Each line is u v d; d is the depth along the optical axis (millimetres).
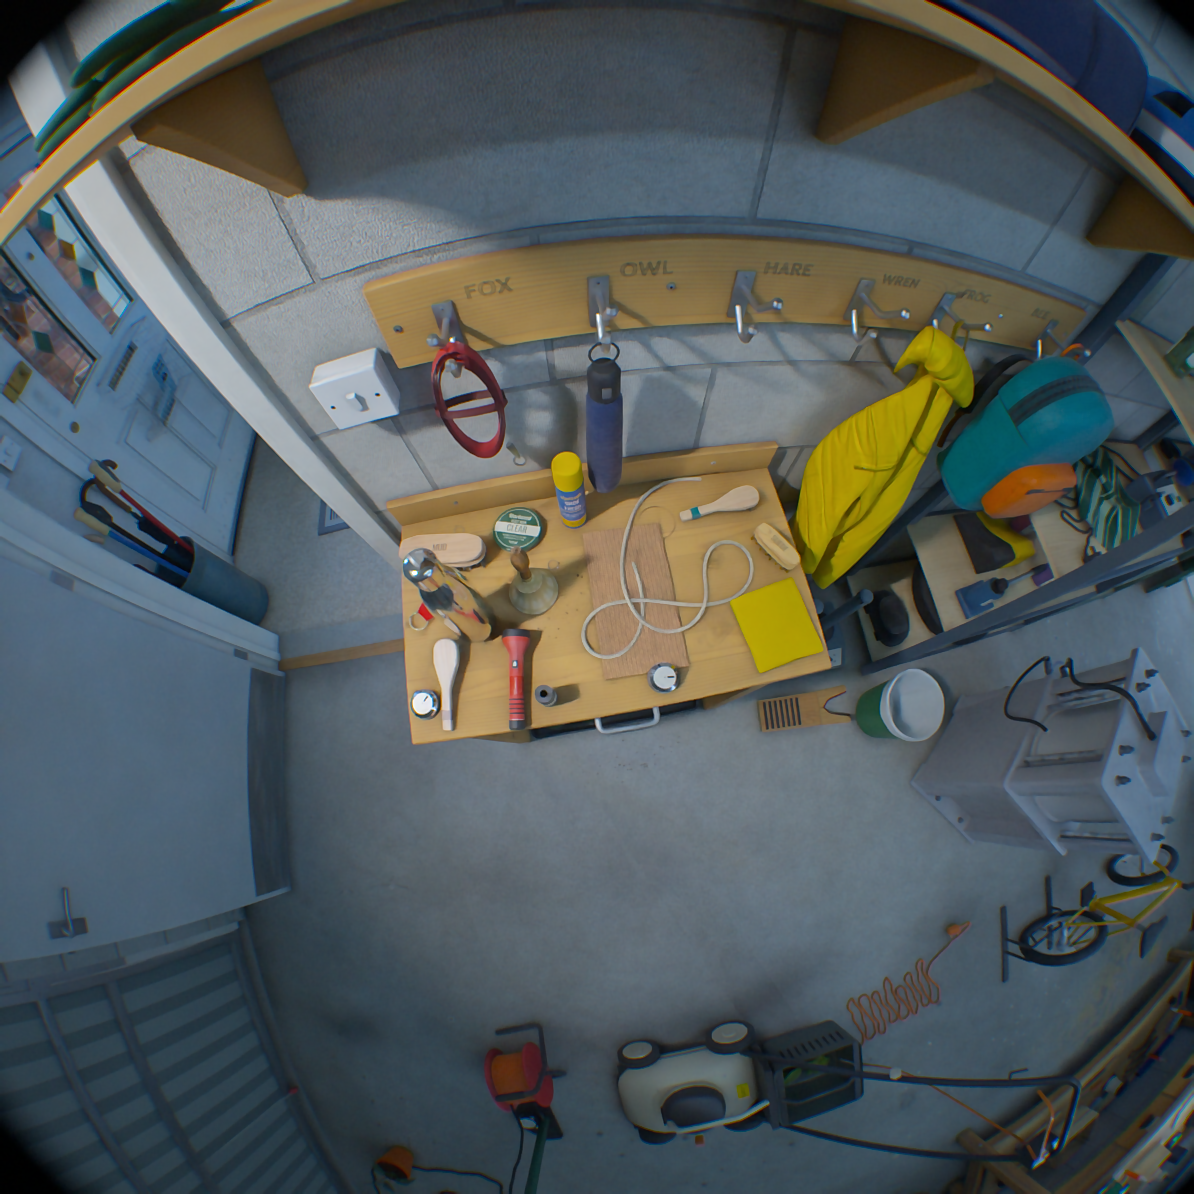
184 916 765
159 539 1121
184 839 871
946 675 1592
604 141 280
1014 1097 894
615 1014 1213
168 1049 587
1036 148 216
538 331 469
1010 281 420
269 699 1424
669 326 512
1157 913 1124
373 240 322
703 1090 950
